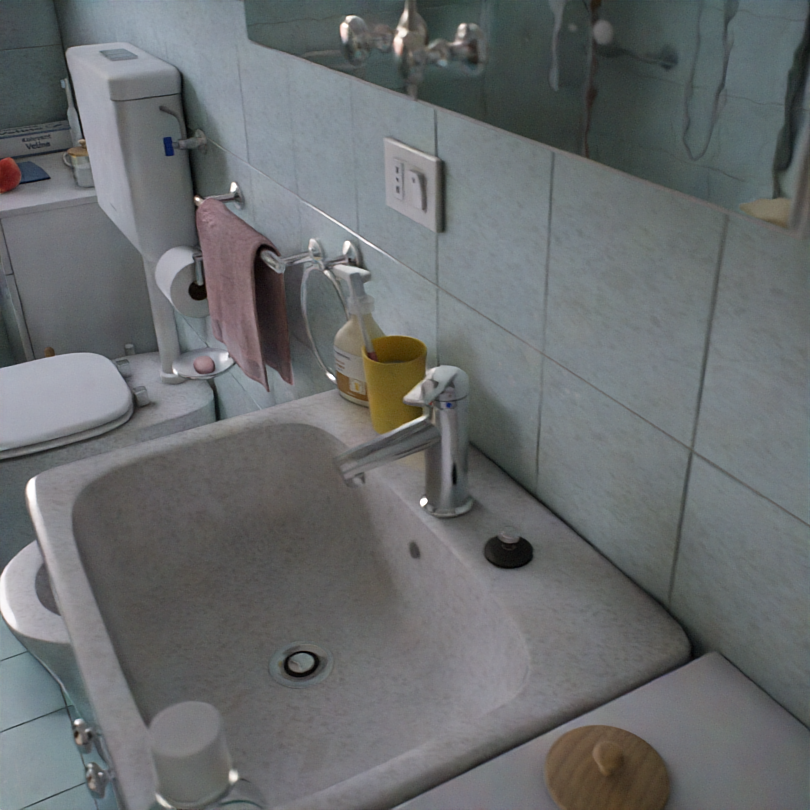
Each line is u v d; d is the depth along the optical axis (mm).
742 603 740
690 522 771
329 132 1204
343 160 1188
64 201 2263
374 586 1051
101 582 1013
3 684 1911
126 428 1981
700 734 705
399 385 1043
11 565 1611
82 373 2096
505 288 928
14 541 2038
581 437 878
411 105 998
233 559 1107
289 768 854
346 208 1219
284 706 919
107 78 1661
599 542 898
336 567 1093
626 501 842
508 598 842
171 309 2079
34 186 2366
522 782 672
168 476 1084
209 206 1498
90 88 1813
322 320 1404
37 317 2355
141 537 1081
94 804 1657
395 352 1098
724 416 704
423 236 1051
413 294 1111
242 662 972
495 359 981
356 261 1217
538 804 656
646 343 761
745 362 671
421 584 977
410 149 1007
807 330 615
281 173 1395
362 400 1141
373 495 1046
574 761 672
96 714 742
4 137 2566
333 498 1130
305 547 1126
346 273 1091
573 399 874
